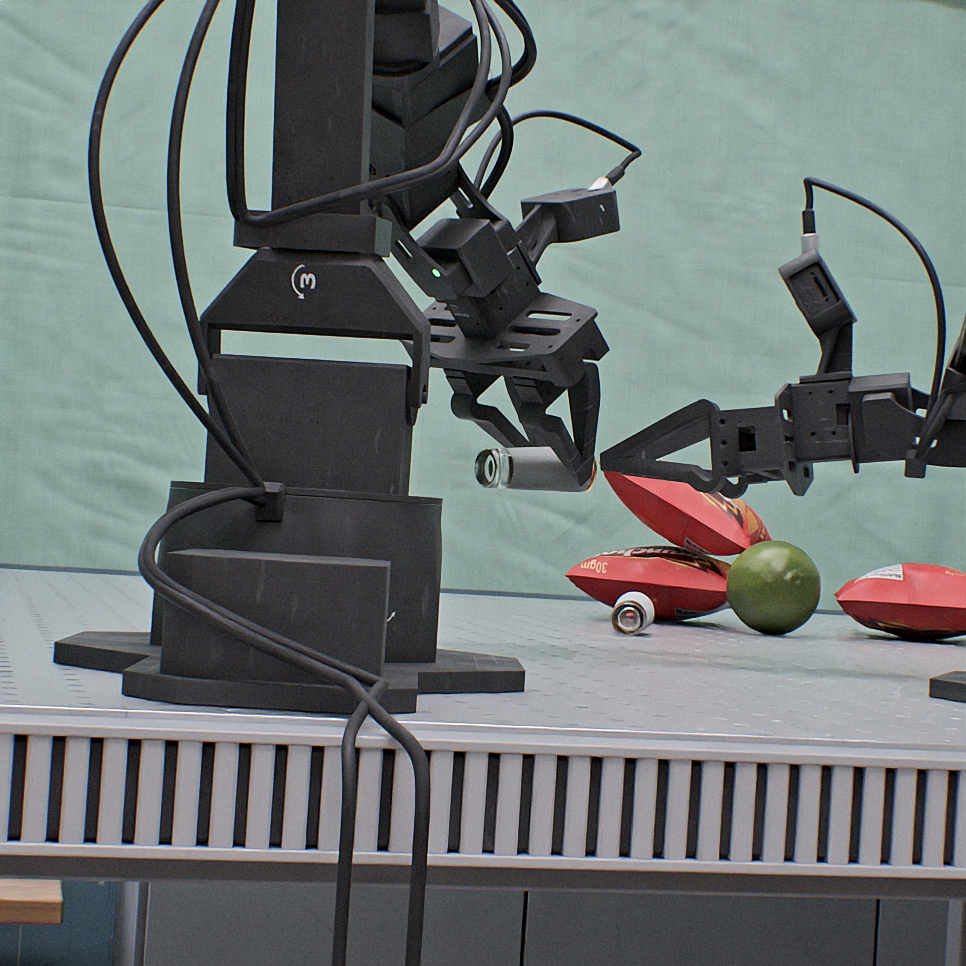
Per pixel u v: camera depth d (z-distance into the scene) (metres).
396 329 0.983
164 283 2.052
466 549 2.120
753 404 2.191
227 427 0.925
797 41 2.202
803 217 1.315
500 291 1.289
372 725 0.795
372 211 1.245
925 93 2.236
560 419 1.296
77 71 2.036
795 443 1.301
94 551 2.038
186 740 0.750
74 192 2.034
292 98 0.976
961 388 1.242
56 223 2.029
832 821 0.807
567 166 2.144
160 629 0.970
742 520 1.712
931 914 2.672
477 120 1.232
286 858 0.757
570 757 0.783
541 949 2.569
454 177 1.259
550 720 0.836
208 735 0.751
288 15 0.971
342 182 0.980
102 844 0.743
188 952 2.482
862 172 2.224
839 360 1.309
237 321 0.989
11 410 2.019
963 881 0.861
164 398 2.050
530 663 1.160
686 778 0.793
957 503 2.243
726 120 2.185
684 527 1.723
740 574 1.652
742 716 0.911
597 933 2.583
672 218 2.173
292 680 0.814
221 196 2.069
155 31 2.052
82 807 0.742
